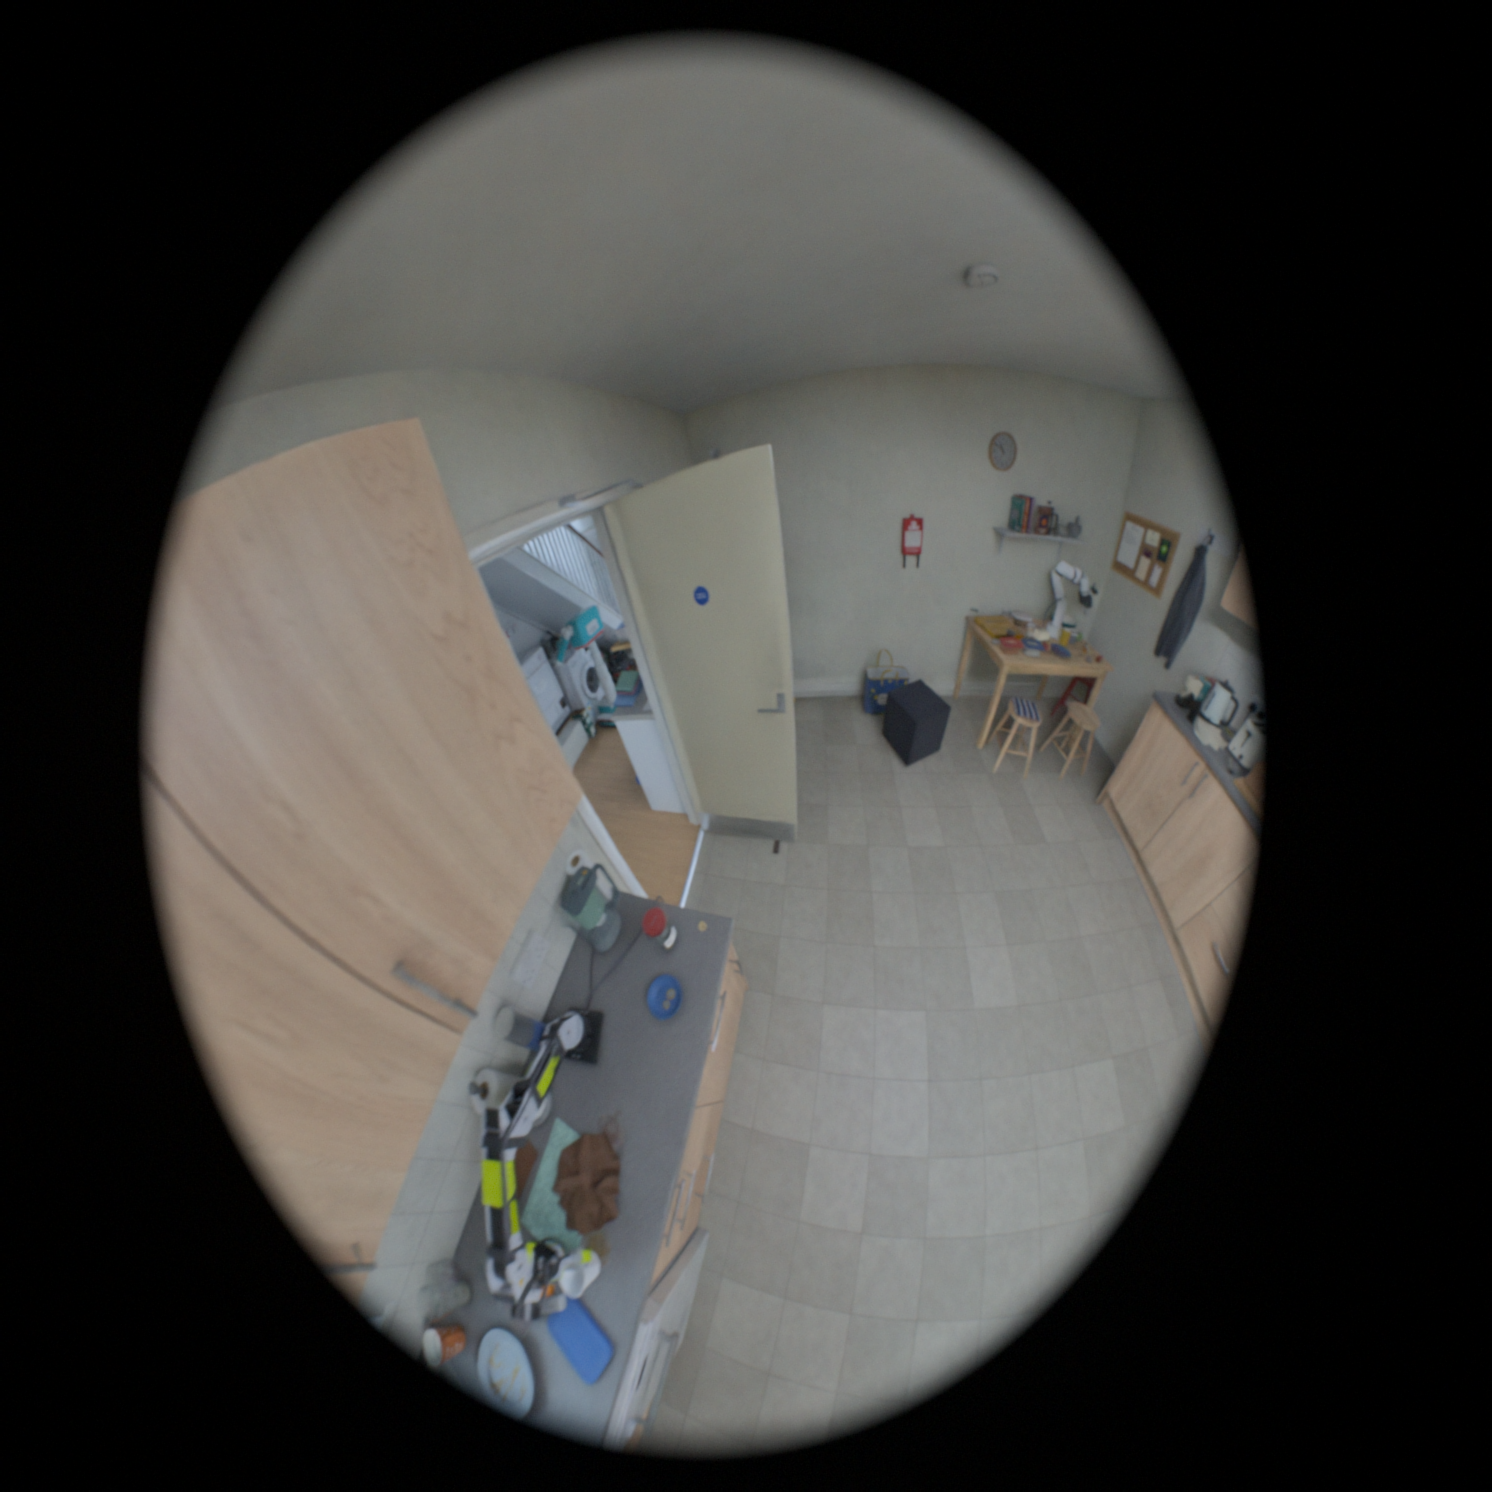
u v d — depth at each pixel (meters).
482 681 0.444
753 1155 0.958
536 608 3.401
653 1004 0.804
